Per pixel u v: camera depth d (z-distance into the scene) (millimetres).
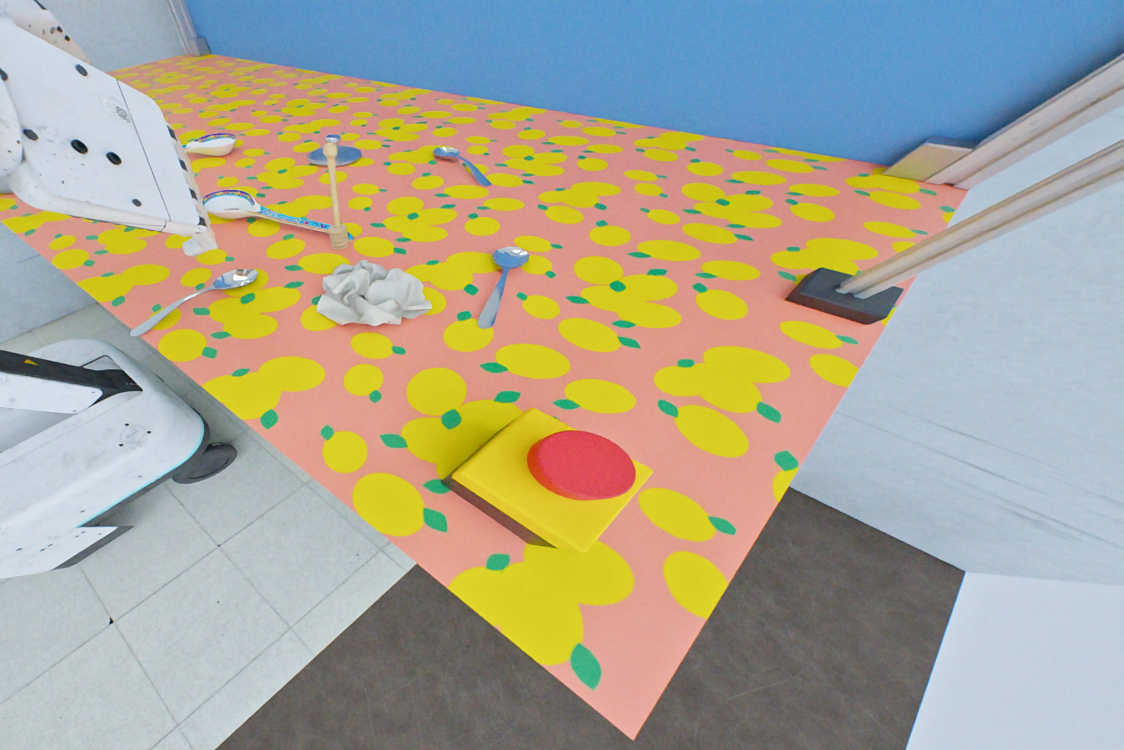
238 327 301
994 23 308
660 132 485
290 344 286
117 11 893
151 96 722
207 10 820
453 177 440
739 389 238
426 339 281
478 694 673
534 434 171
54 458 622
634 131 491
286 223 380
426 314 298
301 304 314
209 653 730
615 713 148
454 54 579
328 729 656
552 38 491
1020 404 503
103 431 649
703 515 192
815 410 226
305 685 695
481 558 186
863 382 603
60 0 827
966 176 359
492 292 295
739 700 648
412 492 209
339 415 243
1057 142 348
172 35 988
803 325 268
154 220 184
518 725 645
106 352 770
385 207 406
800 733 619
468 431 230
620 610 169
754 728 626
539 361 261
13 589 823
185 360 282
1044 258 402
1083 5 283
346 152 485
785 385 238
